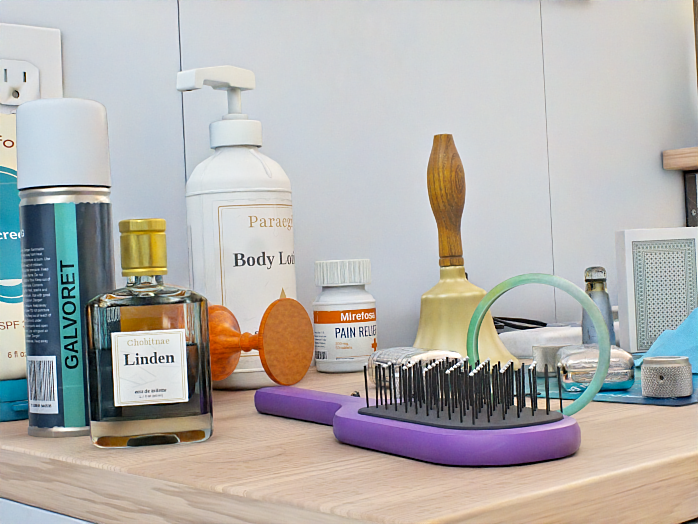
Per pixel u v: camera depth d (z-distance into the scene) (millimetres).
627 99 1176
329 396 550
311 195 894
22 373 620
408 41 970
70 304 547
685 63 1250
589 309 506
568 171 1107
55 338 546
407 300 959
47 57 745
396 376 572
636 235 853
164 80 810
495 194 1036
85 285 550
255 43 864
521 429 415
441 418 435
